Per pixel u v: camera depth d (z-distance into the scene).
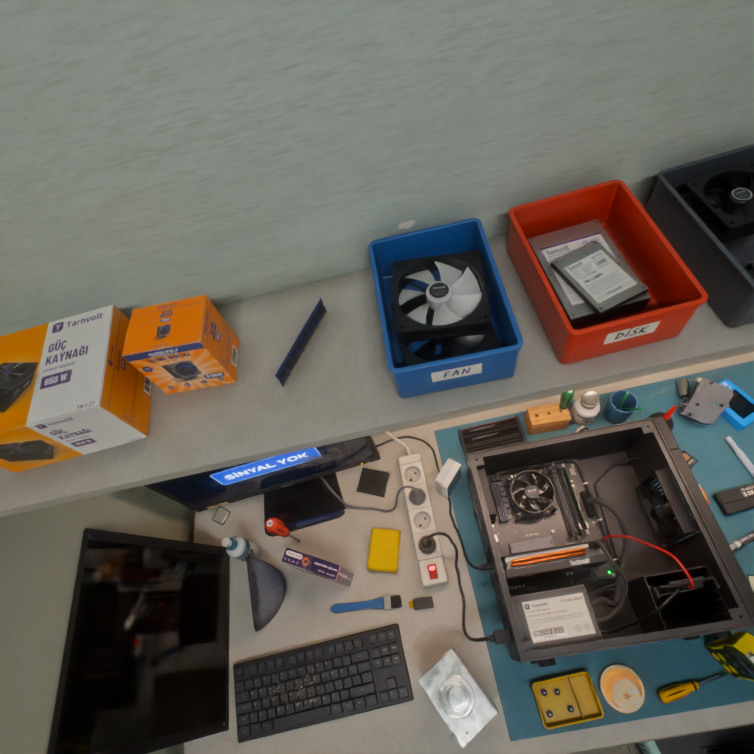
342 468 1.050
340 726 0.912
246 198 0.580
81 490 0.612
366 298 0.688
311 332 0.664
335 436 0.586
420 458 1.114
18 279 0.631
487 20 0.455
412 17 0.443
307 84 0.479
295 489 1.159
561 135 0.575
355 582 1.038
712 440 1.050
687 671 0.858
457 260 0.625
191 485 0.945
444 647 0.947
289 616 1.028
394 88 0.496
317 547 1.091
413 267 0.634
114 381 0.590
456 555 0.997
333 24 0.437
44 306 0.679
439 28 0.454
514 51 0.483
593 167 0.623
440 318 0.598
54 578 0.757
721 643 0.824
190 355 0.588
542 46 0.483
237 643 1.020
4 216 0.550
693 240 0.577
